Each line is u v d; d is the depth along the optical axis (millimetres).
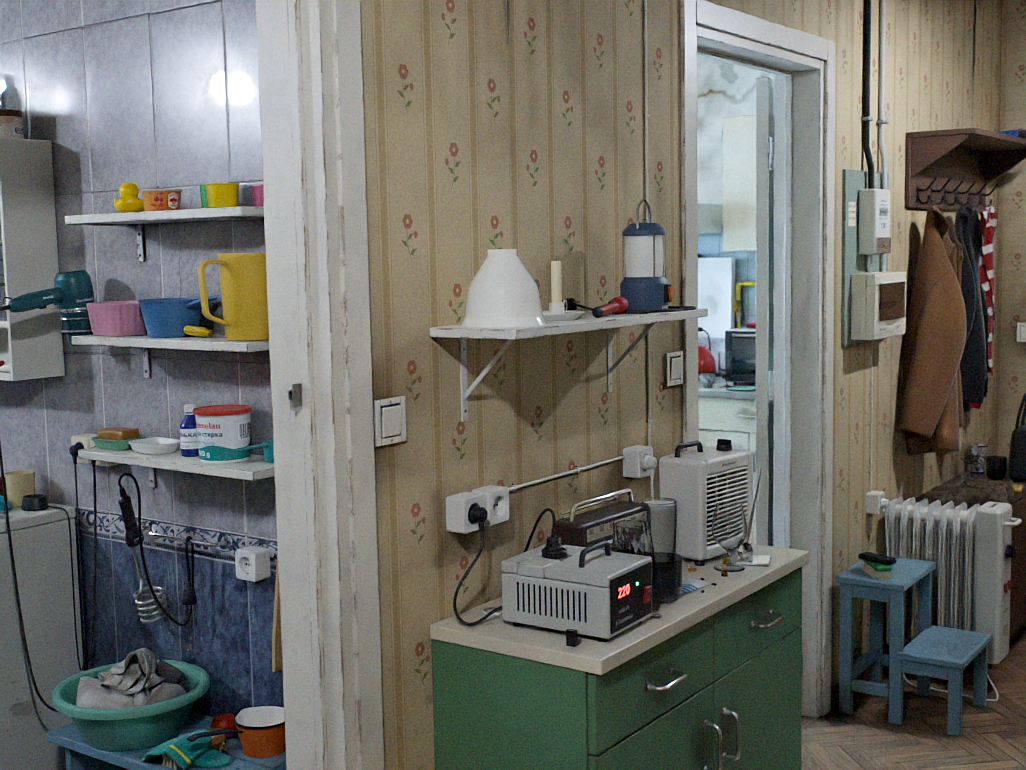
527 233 2571
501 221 2497
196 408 2779
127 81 2990
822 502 3927
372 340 2204
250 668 2936
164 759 2730
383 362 2230
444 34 2326
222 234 2846
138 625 3170
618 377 2891
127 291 3067
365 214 2159
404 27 2235
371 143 2179
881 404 4330
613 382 2874
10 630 3124
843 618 3987
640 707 2294
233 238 2828
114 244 3079
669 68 3019
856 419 4142
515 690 2266
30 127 3234
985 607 4159
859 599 4241
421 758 2368
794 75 3818
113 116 3033
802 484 3932
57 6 3120
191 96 2863
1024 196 5347
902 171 4396
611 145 2820
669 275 3066
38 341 3180
